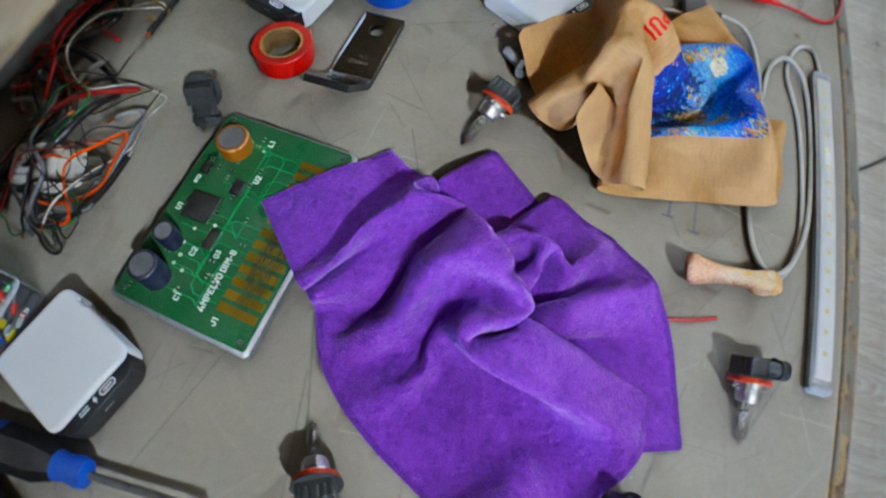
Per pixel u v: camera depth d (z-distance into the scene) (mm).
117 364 330
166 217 386
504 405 339
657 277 385
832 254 381
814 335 357
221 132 399
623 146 391
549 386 320
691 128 401
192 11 495
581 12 458
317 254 374
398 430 339
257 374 356
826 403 345
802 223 399
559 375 325
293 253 371
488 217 399
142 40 480
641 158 366
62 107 410
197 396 349
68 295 347
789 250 394
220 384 352
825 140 425
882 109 1463
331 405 348
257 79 458
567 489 319
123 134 408
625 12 368
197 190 392
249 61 467
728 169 395
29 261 388
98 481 310
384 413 338
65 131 393
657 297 365
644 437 328
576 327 348
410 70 462
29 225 378
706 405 347
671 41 388
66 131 393
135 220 402
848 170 426
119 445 334
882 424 1087
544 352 326
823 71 471
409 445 336
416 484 325
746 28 491
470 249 334
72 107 430
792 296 378
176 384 352
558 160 425
